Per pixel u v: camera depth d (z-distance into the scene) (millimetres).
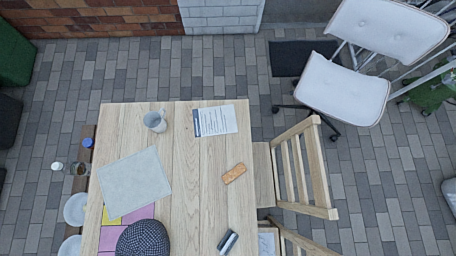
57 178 1568
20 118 1701
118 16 1685
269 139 1648
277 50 1873
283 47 1881
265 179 1123
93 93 1762
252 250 788
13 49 1642
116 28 1813
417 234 1457
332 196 1528
